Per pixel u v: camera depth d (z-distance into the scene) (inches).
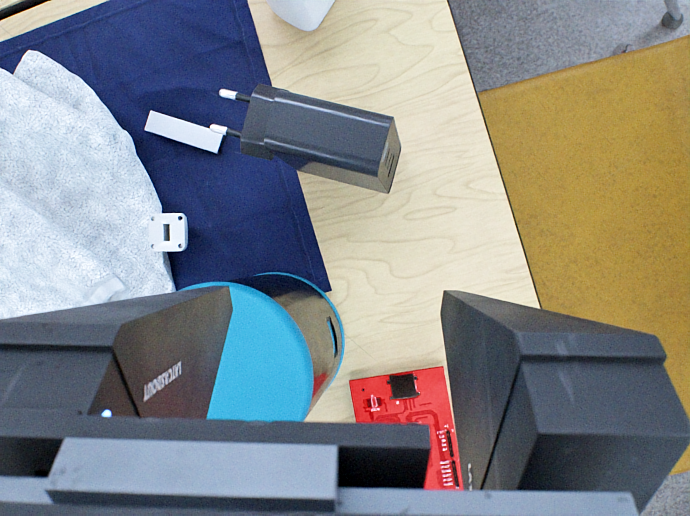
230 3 14.50
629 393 3.80
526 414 3.85
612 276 23.30
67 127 13.06
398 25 13.97
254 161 14.42
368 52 14.07
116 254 14.40
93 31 14.99
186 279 14.66
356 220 14.11
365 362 14.09
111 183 13.96
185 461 3.27
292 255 14.29
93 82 14.99
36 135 13.34
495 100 23.07
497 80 40.52
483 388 5.09
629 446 3.66
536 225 23.45
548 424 3.62
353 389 13.85
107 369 3.95
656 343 4.01
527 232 23.47
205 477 3.20
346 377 14.15
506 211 13.64
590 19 39.68
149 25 14.78
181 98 14.67
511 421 4.21
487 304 5.89
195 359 6.08
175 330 5.39
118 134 13.52
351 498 3.34
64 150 13.49
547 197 23.40
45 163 13.85
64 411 3.51
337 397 14.18
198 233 14.59
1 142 13.66
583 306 23.32
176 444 3.35
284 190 14.32
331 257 14.20
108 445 3.34
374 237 14.06
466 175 13.77
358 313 14.11
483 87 40.65
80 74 15.04
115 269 14.41
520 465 3.96
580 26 39.77
